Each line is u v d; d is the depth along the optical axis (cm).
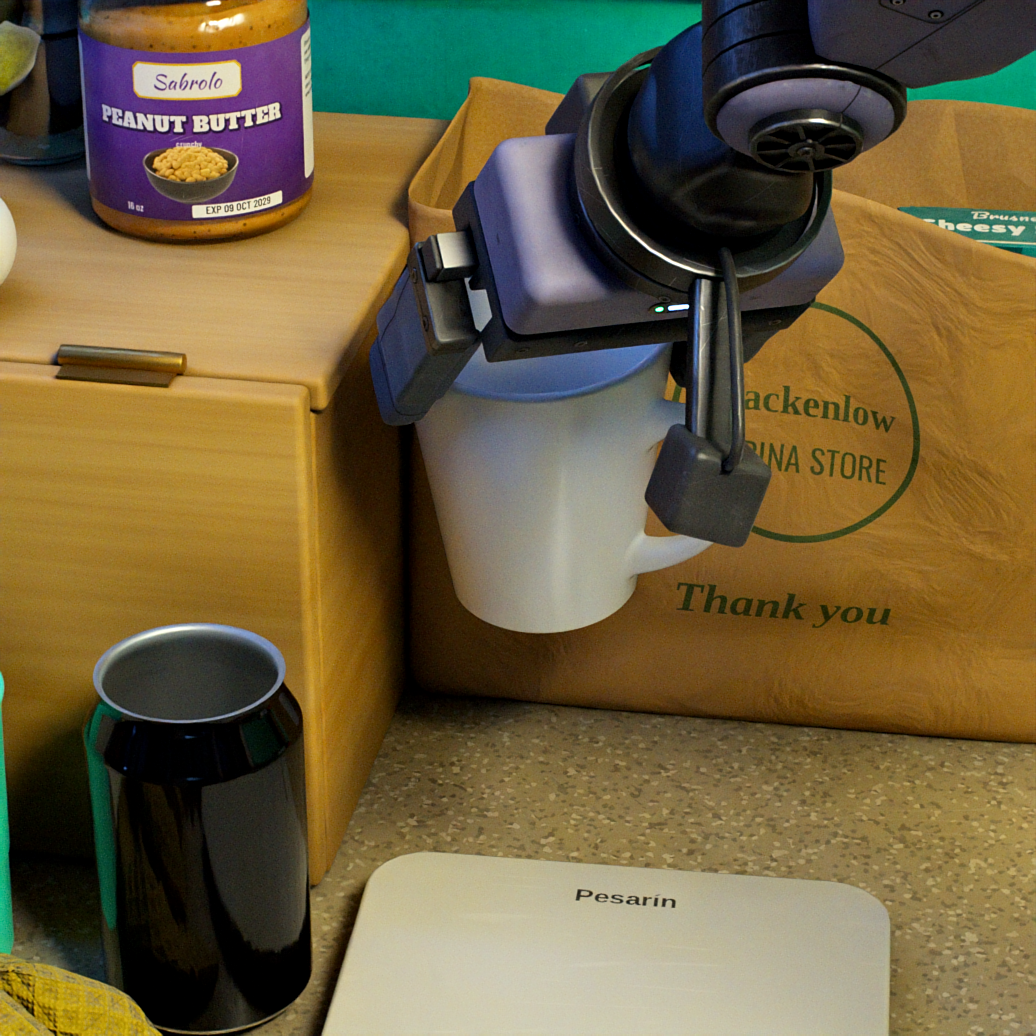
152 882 80.9
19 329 86.5
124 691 84.1
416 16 104.9
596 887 88.5
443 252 77.3
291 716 81.2
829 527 96.0
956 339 91.5
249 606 86.0
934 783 97.1
